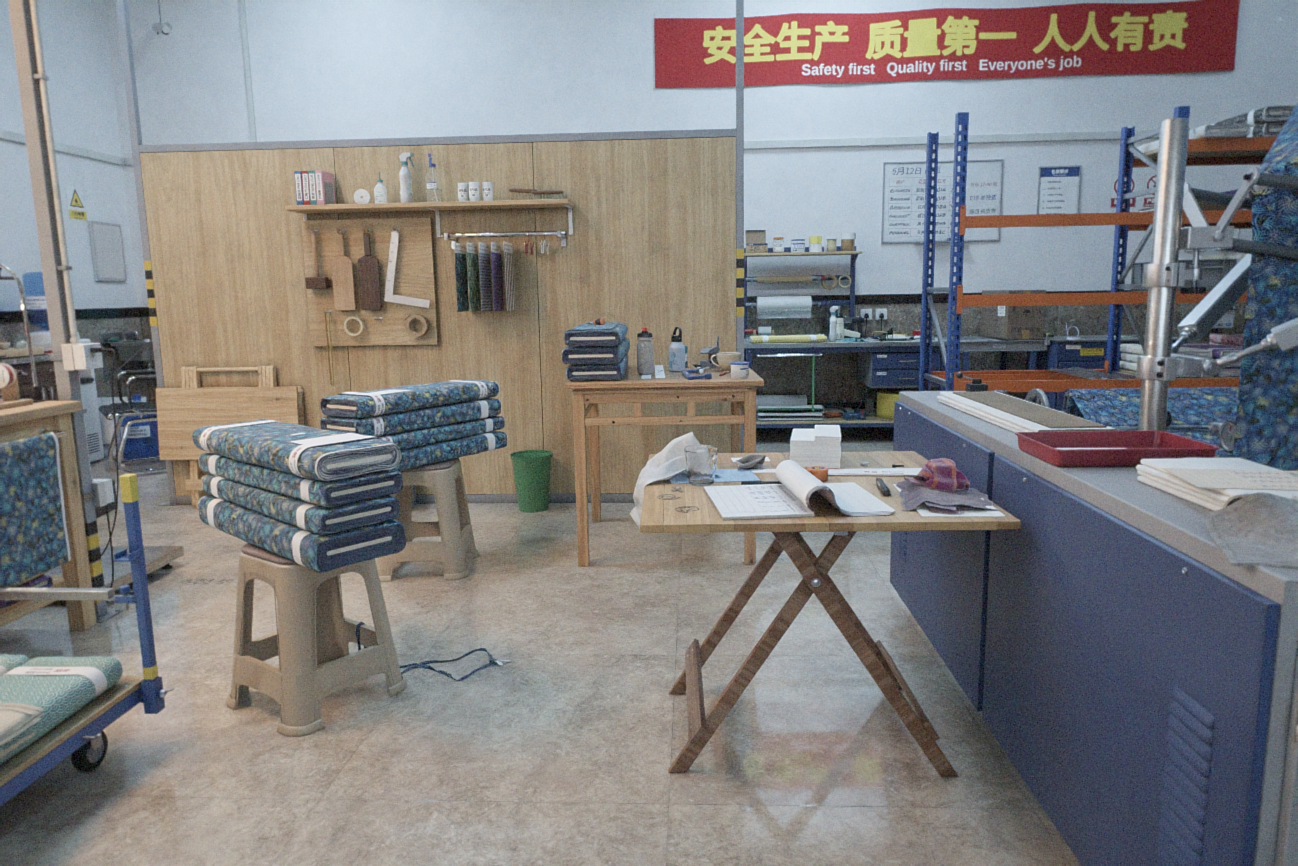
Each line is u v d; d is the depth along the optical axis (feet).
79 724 6.435
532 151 14.541
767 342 20.636
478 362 15.136
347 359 15.247
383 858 5.761
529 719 7.610
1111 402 9.054
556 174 14.559
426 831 6.043
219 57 22.602
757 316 22.889
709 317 14.807
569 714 7.687
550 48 22.145
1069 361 21.412
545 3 21.978
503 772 6.773
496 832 6.018
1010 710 6.245
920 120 21.964
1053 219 14.311
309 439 7.496
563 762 6.902
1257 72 21.384
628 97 22.238
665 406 15.090
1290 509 3.820
